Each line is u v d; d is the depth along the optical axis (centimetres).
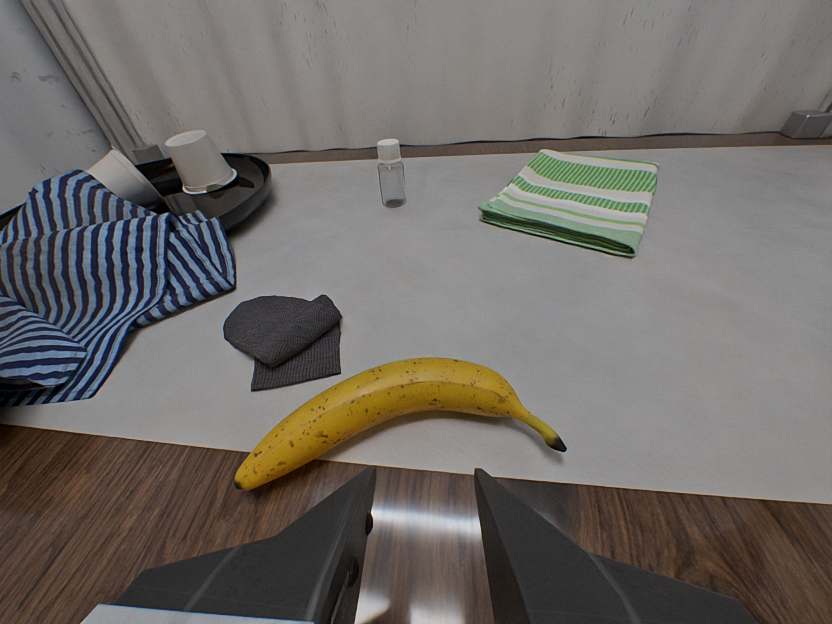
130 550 16.4
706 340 23.3
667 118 57.7
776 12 45.8
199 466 19.4
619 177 42.5
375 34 54.7
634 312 26.0
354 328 27.2
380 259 34.7
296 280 33.1
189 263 34.5
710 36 49.5
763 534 14.7
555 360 23.1
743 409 19.2
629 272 29.8
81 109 63.2
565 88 56.2
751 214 35.7
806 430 18.0
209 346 27.0
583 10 49.0
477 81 57.6
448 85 57.6
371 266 33.9
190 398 23.1
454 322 26.8
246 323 28.0
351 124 63.7
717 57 51.0
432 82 57.2
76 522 17.5
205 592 5.5
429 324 26.8
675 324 24.7
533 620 5.1
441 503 17.0
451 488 17.5
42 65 56.4
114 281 31.7
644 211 35.7
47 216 32.7
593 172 44.3
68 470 19.8
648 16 48.3
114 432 21.5
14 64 53.0
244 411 22.0
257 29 55.8
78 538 16.9
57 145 60.0
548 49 53.3
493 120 61.4
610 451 18.1
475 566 14.9
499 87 57.5
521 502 8.6
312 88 60.7
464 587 14.3
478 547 15.4
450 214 41.2
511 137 62.4
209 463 19.5
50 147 58.8
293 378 23.3
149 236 32.9
